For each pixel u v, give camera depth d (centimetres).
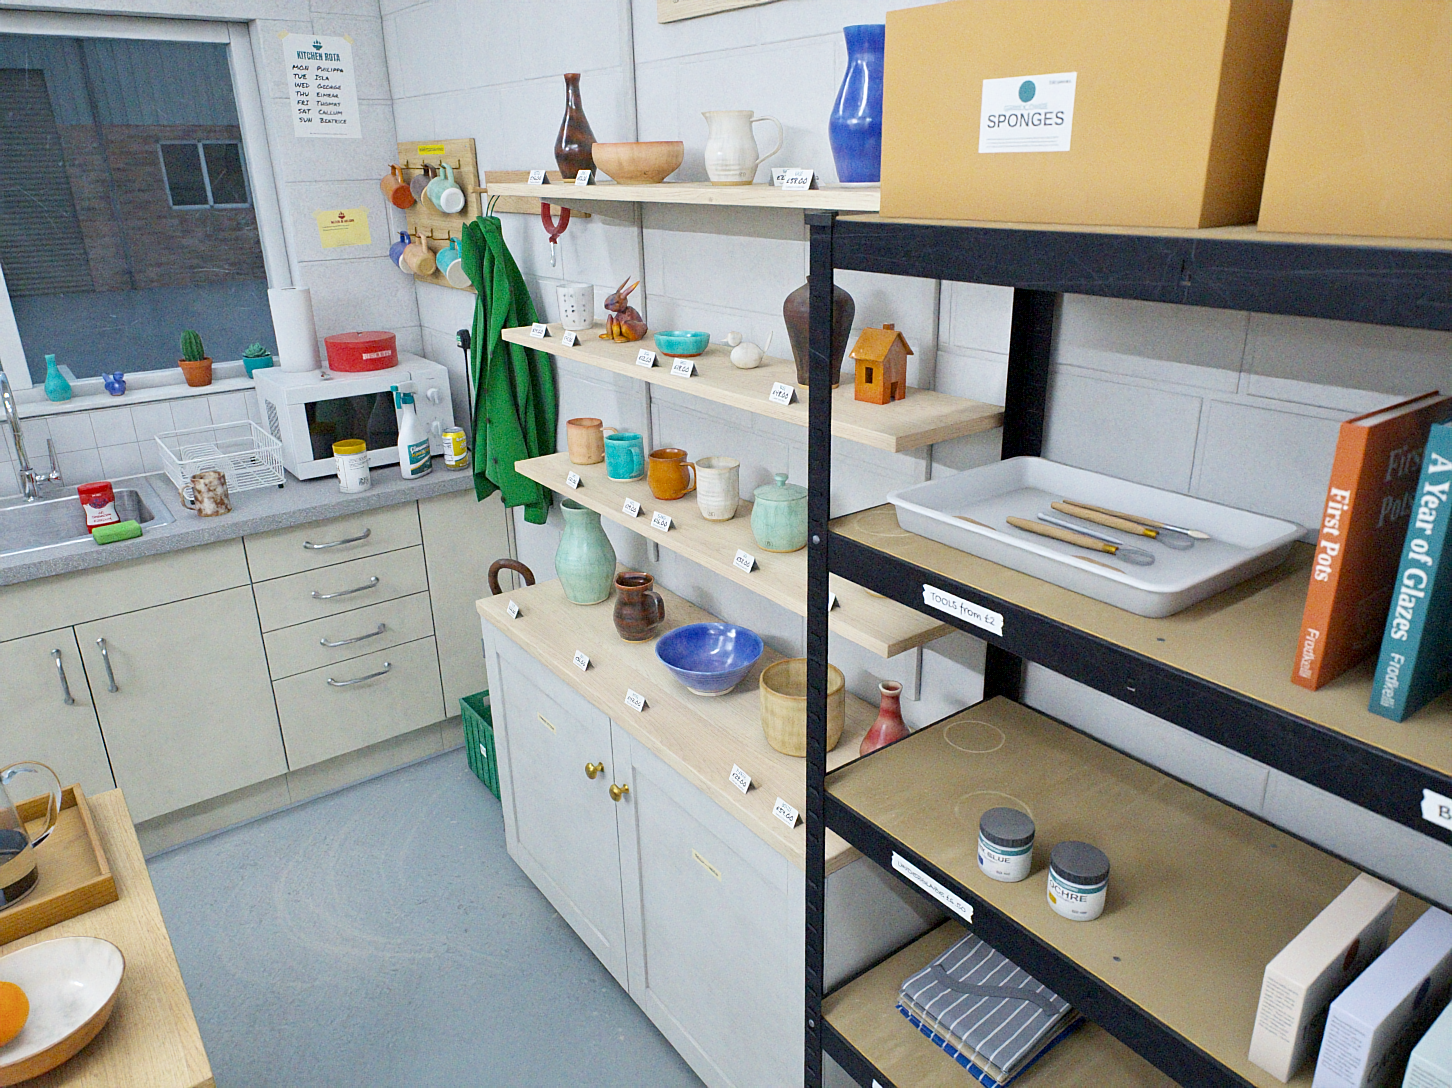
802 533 175.8
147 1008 131.6
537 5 230.1
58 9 263.2
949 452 160.2
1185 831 127.2
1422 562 76.4
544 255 254.3
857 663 190.7
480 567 305.7
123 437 291.6
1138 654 92.1
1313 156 77.1
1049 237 89.5
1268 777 129.6
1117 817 130.1
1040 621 99.9
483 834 283.5
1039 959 110.6
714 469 187.7
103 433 288.4
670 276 211.7
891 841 126.8
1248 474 122.5
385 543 286.0
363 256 317.8
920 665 176.3
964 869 121.3
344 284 316.7
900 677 181.7
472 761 310.3
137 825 273.4
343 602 283.5
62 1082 121.5
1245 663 90.0
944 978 150.1
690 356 188.4
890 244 104.7
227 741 274.9
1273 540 106.6
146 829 275.0
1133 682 92.7
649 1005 209.9
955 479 129.6
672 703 191.2
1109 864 112.3
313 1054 215.3
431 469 294.5
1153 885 118.1
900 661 180.8
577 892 231.0
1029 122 95.2
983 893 117.3
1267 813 130.8
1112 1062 142.2
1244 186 88.7
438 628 302.9
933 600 111.2
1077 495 131.8
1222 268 78.0
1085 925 112.2
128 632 253.1
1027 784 137.1
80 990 131.6
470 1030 220.1
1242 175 87.9
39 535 275.7
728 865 171.1
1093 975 105.5
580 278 242.2
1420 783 74.9
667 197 161.9
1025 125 95.6
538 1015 223.5
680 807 180.5
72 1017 129.0
